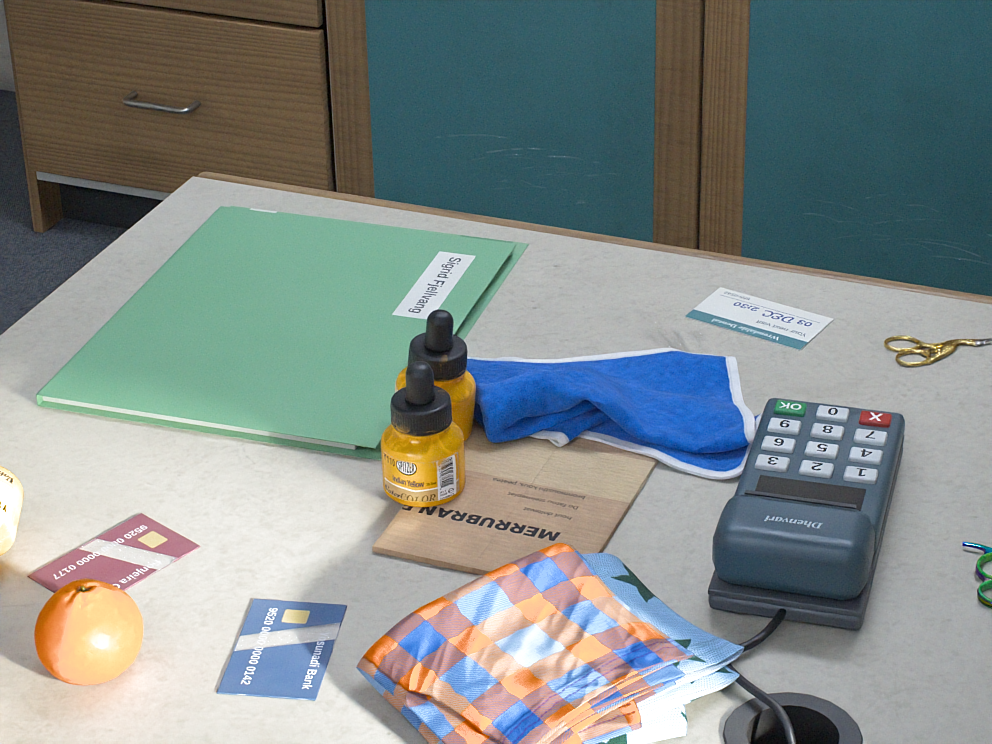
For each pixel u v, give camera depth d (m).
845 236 2.807
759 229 2.849
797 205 2.813
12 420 1.442
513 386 1.392
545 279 1.600
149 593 1.270
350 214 1.700
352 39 2.951
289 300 1.561
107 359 1.492
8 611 1.258
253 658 1.213
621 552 1.297
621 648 1.168
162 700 1.185
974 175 2.704
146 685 1.196
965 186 2.715
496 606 1.195
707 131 2.815
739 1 2.718
